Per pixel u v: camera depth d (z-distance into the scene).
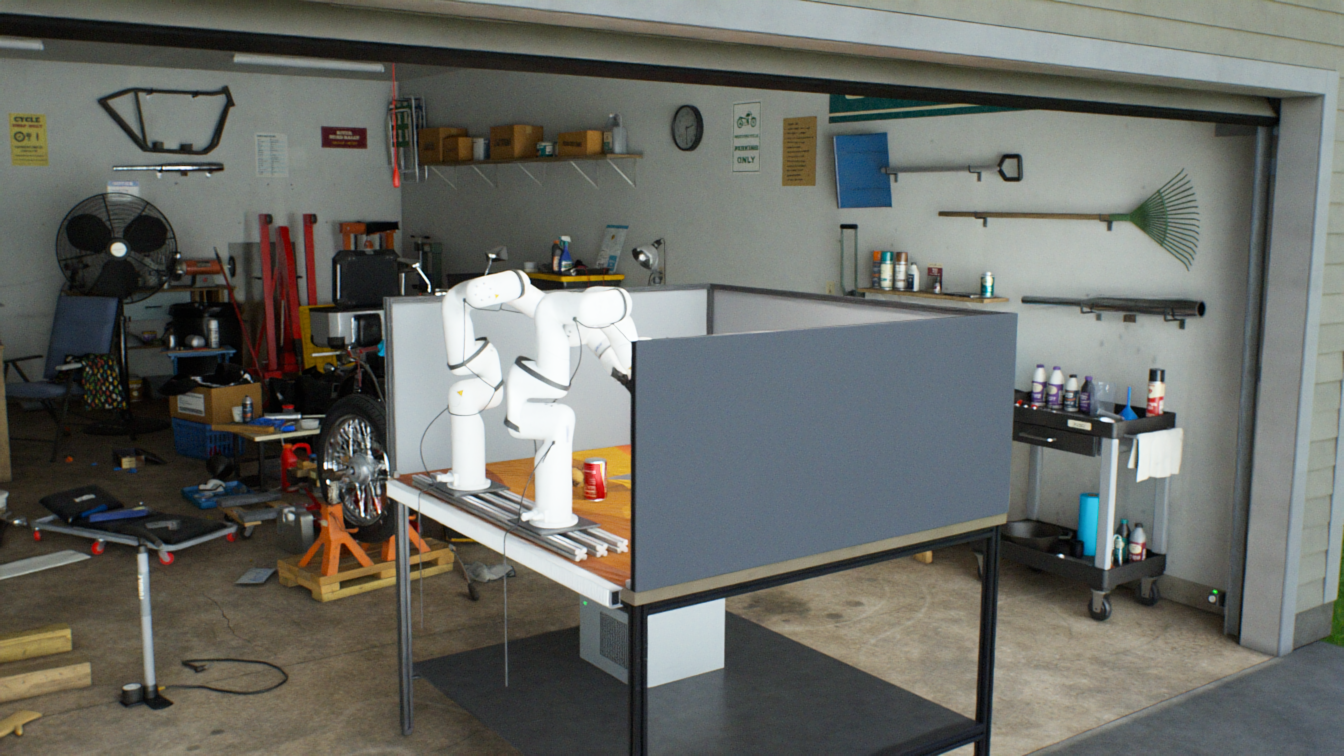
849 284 6.928
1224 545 5.169
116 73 10.448
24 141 10.108
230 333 9.530
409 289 12.055
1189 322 5.224
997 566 3.514
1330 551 4.865
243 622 5.037
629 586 2.776
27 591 5.405
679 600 2.859
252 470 7.835
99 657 4.639
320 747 3.897
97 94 10.383
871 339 3.087
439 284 10.998
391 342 3.821
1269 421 4.677
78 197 10.396
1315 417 4.688
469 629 4.977
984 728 3.571
